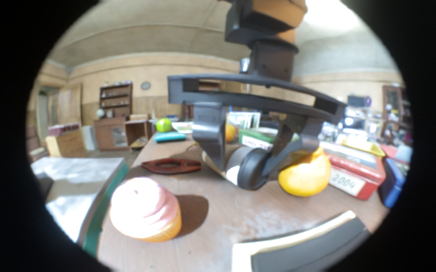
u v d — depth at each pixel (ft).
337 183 0.284
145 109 7.214
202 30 4.142
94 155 4.432
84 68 3.482
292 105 0.206
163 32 3.768
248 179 0.334
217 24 3.591
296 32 3.102
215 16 2.875
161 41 4.722
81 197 0.186
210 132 0.242
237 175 0.354
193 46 6.061
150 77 6.728
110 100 5.709
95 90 4.848
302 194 0.274
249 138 0.987
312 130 0.221
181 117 8.524
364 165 0.191
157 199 0.173
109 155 4.944
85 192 0.233
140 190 0.185
